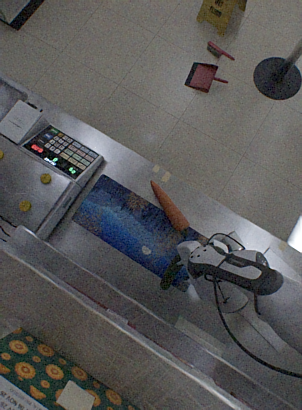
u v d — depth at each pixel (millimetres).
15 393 165
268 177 1946
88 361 218
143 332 547
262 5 2259
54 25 2197
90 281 566
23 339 207
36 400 165
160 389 214
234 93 2085
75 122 1065
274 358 895
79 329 223
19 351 190
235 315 922
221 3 2010
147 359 219
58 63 2124
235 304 585
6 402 164
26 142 945
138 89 2083
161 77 2107
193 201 1003
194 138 2003
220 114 2046
